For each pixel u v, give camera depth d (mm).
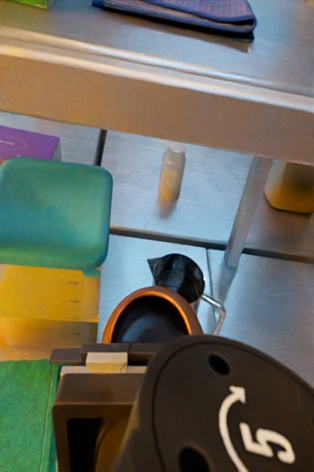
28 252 437
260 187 639
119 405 162
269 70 273
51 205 503
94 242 470
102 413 163
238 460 64
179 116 255
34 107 251
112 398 164
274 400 82
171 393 72
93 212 509
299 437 75
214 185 950
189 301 613
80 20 275
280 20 389
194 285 594
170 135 263
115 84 242
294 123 258
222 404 75
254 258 788
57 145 824
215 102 249
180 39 286
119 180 893
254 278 748
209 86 245
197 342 90
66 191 529
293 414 80
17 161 553
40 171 550
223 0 351
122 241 753
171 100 248
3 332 535
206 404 73
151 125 259
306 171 843
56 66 235
